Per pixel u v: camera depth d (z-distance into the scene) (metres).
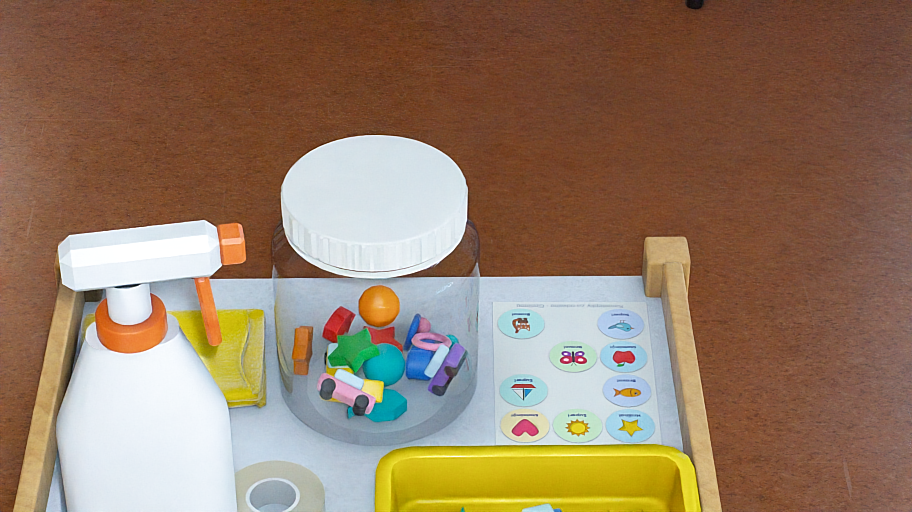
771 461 2.439
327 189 1.244
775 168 2.884
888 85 3.042
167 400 1.093
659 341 1.372
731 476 2.420
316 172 1.257
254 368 1.334
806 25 3.166
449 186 1.247
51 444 1.267
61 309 1.347
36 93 3.015
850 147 2.923
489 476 1.245
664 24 3.166
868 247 2.750
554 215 2.799
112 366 1.079
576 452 1.241
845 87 3.038
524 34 3.142
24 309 2.643
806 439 2.468
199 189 2.840
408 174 1.256
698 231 2.774
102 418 1.091
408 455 1.238
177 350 1.087
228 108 2.988
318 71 3.063
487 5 3.205
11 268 2.706
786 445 2.460
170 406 1.095
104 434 1.095
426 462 1.239
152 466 1.108
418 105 2.997
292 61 3.083
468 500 1.252
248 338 1.356
